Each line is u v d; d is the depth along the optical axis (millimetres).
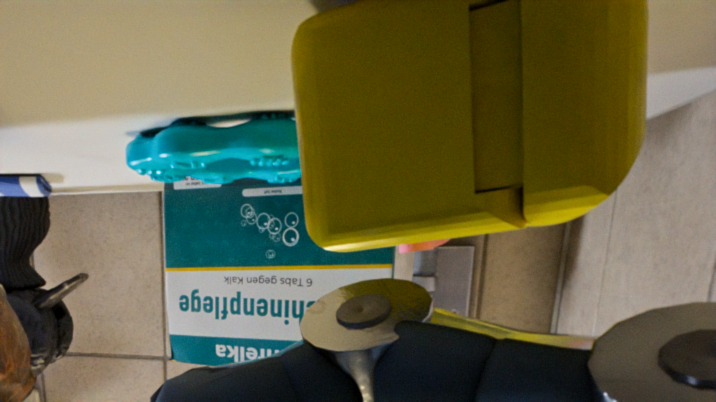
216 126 210
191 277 339
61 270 660
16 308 499
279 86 153
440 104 83
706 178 301
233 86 152
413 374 64
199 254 333
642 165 377
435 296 548
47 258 661
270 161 190
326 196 93
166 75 140
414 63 83
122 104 171
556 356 56
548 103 78
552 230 520
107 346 669
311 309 77
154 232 620
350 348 68
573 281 497
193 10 99
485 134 83
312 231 96
